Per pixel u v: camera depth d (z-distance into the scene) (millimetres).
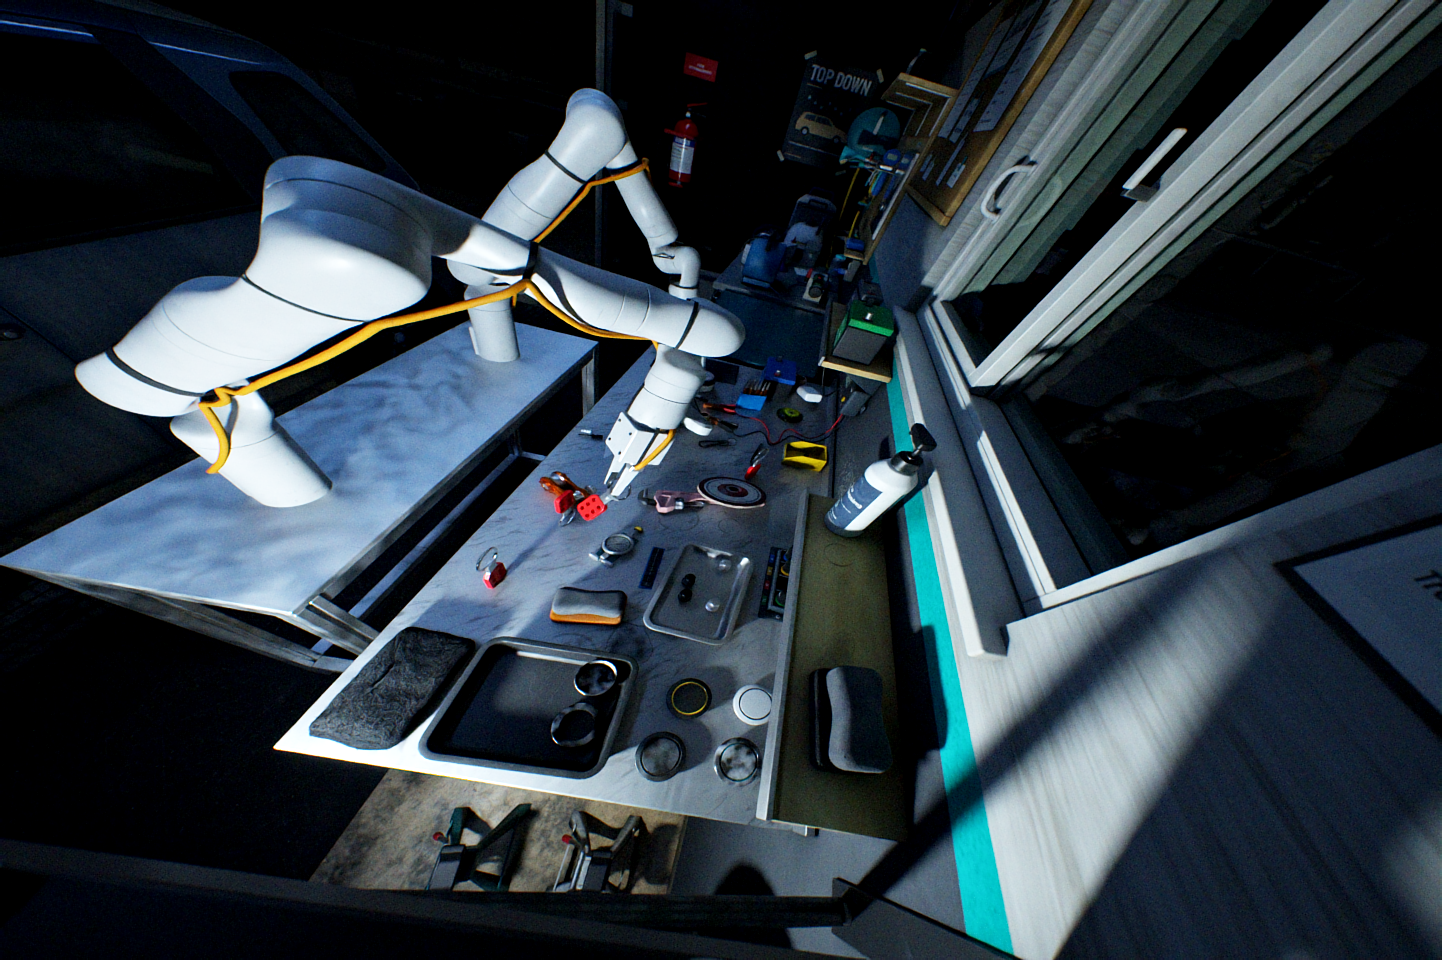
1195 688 222
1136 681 249
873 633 508
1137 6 595
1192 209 436
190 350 386
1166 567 285
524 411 1007
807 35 2261
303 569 619
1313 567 195
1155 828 216
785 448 1093
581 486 874
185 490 668
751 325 1704
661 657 653
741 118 2577
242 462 589
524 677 589
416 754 505
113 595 642
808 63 2345
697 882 840
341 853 952
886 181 2119
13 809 895
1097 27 627
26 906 166
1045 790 274
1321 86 358
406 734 517
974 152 916
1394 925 146
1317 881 164
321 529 669
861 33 2229
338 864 939
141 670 1107
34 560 553
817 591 536
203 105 1195
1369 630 173
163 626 1187
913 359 787
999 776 309
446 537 1580
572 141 699
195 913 174
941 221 934
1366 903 153
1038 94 733
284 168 283
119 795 941
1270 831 180
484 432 909
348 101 7096
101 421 1133
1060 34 696
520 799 1086
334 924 179
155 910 172
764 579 804
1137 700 245
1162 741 226
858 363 911
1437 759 150
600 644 647
